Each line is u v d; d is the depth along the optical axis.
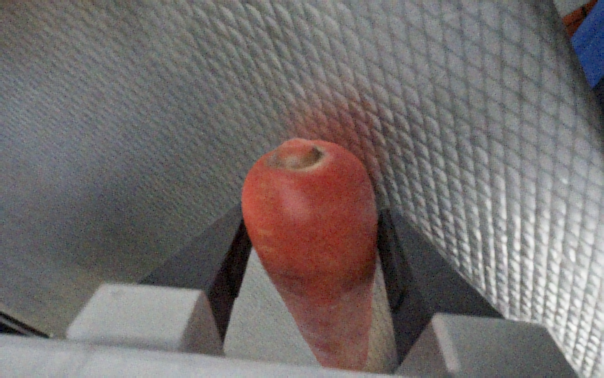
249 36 0.078
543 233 0.090
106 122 0.113
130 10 0.083
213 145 0.105
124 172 0.129
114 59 0.094
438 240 0.104
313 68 0.079
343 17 0.070
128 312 0.051
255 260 0.143
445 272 0.068
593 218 0.083
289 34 0.075
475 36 0.065
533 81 0.067
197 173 0.116
